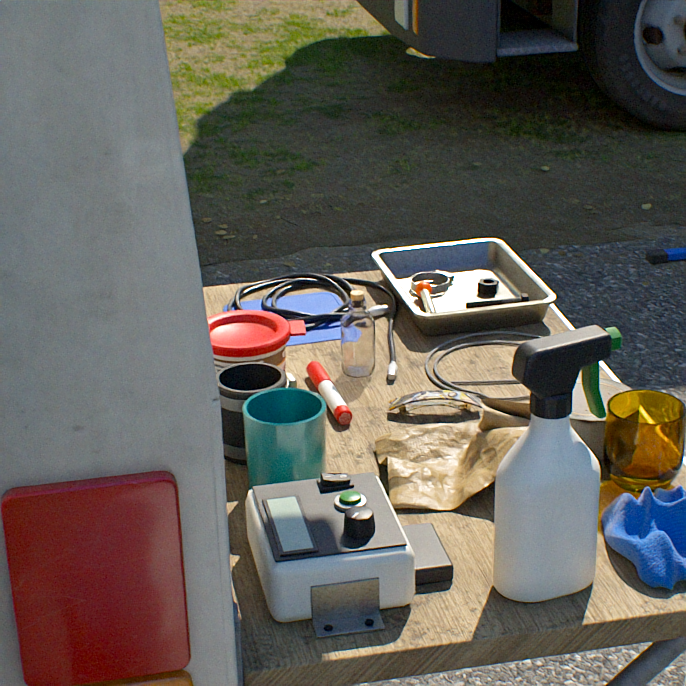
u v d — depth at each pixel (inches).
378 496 55.33
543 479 51.26
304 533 52.98
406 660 51.27
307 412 60.77
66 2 37.49
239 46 271.71
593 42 212.98
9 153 38.75
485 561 55.86
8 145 38.66
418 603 53.53
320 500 55.17
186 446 43.16
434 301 77.62
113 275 40.64
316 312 76.87
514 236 183.13
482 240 81.79
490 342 72.98
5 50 37.68
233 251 180.88
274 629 52.33
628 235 182.69
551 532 52.17
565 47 206.70
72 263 40.27
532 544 52.21
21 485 42.64
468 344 72.78
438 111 232.56
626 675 55.83
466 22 203.84
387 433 65.07
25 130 38.59
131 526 43.37
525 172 204.72
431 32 207.47
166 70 38.73
